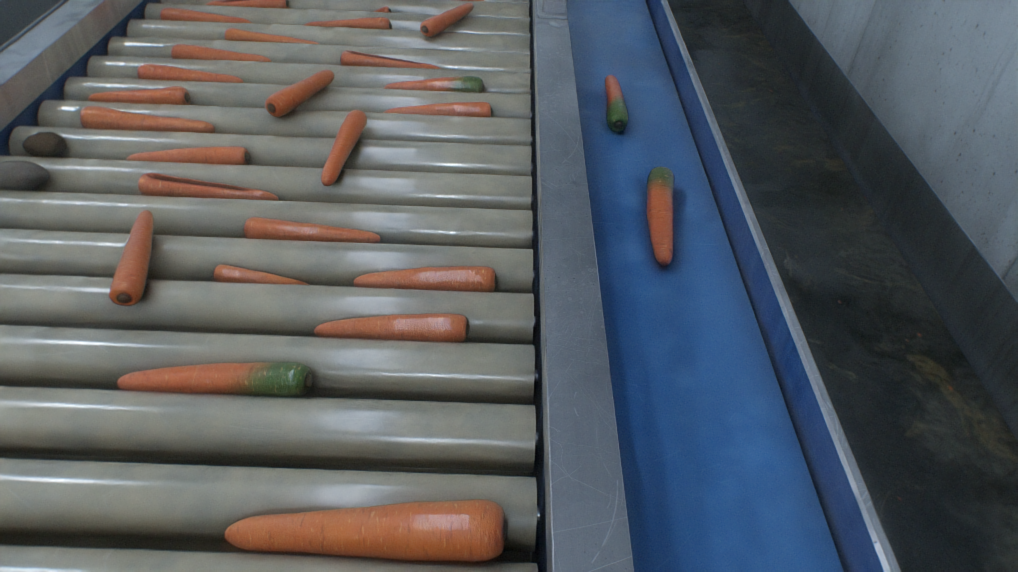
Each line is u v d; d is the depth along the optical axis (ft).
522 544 1.857
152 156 3.065
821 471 1.962
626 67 3.940
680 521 1.879
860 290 7.053
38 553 1.715
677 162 3.217
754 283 2.533
